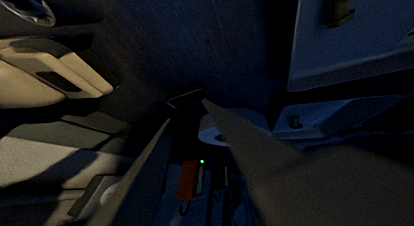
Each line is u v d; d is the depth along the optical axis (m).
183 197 0.216
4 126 0.167
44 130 0.198
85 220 0.220
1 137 0.164
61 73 0.103
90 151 0.249
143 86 0.173
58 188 0.200
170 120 0.095
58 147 0.210
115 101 0.215
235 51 0.118
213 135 0.233
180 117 0.261
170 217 0.404
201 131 0.216
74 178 0.219
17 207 0.164
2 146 0.164
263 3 0.084
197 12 0.091
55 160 0.204
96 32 0.108
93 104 0.229
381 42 0.102
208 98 0.169
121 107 0.234
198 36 0.107
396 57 0.108
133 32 0.107
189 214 0.500
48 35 0.107
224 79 0.152
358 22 0.091
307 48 0.110
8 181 0.162
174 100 0.179
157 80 0.160
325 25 0.093
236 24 0.097
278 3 0.084
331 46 0.108
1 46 0.093
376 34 0.097
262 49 0.114
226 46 0.114
